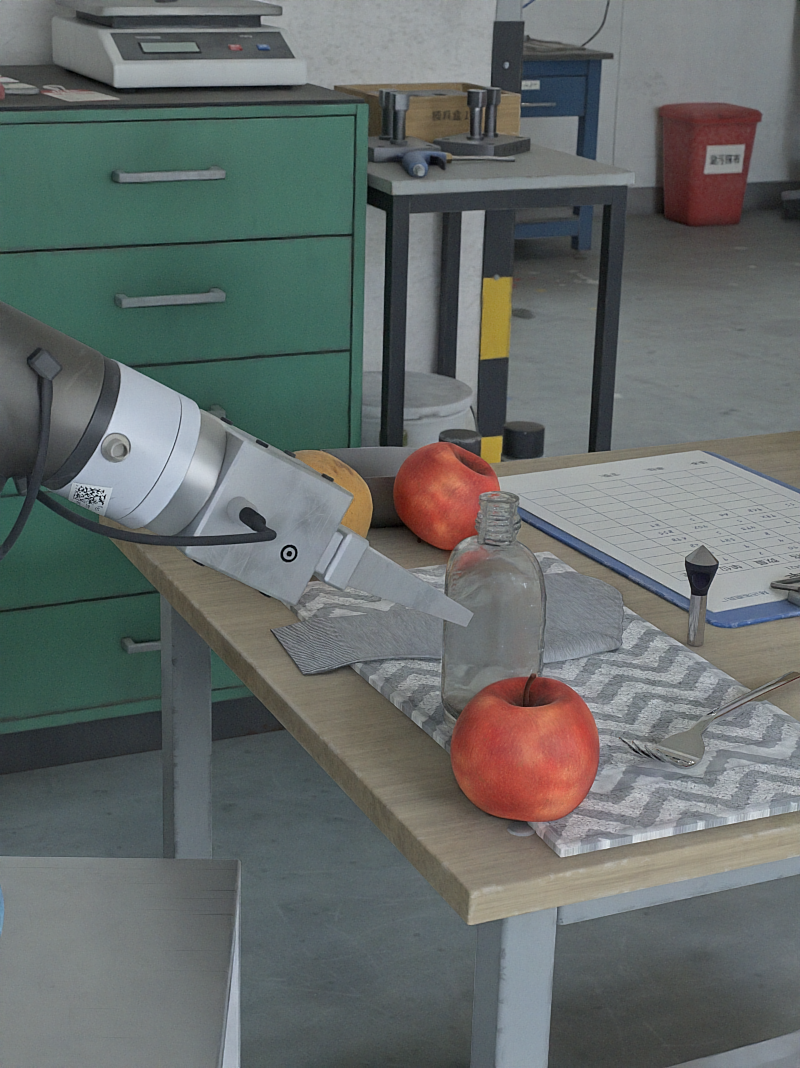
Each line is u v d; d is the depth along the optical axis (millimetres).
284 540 856
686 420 4503
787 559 1308
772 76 7293
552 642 1133
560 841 916
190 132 2471
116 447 814
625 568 1285
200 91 2584
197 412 845
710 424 4476
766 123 7346
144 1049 1014
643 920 2337
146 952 1104
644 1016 2140
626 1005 2160
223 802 2600
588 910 949
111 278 2487
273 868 2433
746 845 938
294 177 2548
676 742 1014
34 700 2624
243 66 2581
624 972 2225
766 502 1427
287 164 2538
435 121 2892
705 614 1161
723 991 2193
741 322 5520
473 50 3145
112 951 1104
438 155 2689
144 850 2468
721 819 944
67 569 2585
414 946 2266
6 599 2562
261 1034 2086
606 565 1293
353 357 2663
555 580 1249
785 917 2354
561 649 1125
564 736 910
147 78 2532
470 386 3335
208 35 2609
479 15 3130
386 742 1025
